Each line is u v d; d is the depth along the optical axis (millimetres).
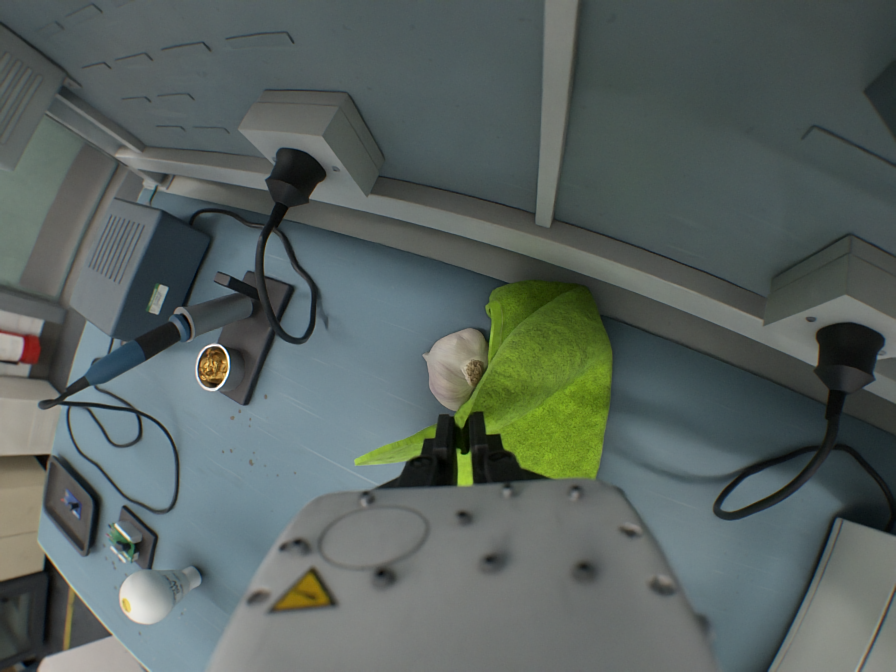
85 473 451
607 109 145
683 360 313
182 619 378
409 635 55
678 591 58
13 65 191
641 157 164
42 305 1517
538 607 58
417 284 379
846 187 108
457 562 73
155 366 442
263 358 398
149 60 202
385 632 56
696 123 127
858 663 157
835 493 254
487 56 142
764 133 112
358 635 55
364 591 66
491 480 123
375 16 136
